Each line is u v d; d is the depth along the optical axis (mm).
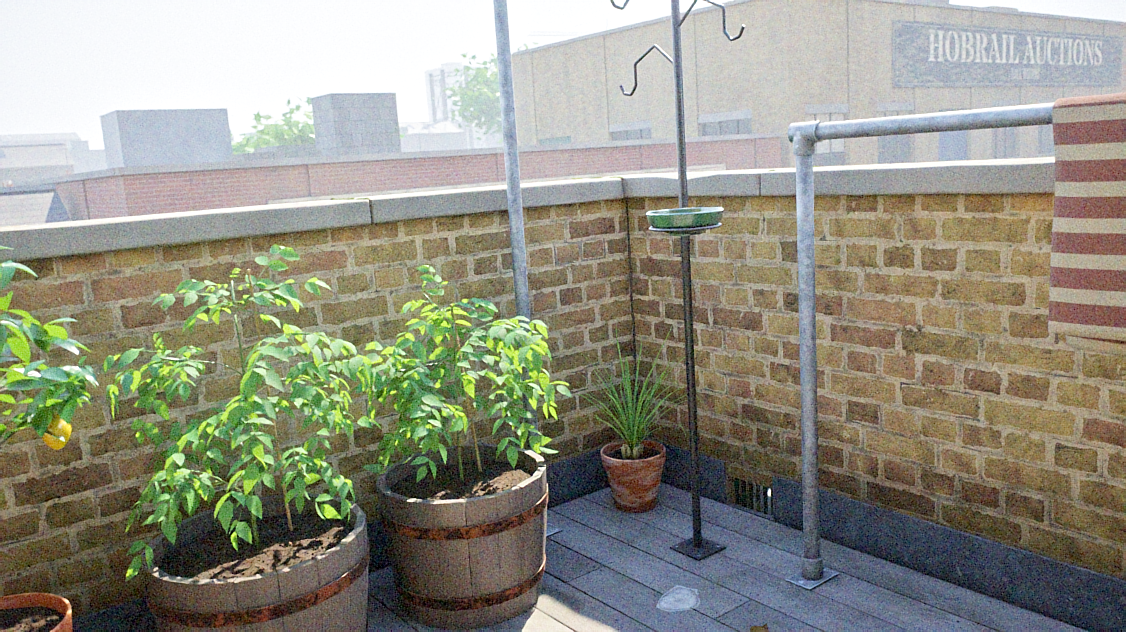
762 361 2764
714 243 2845
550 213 2945
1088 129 1685
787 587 2386
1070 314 1763
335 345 1909
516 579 2295
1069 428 2065
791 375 2681
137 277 2181
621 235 3146
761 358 2768
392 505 2257
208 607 1842
